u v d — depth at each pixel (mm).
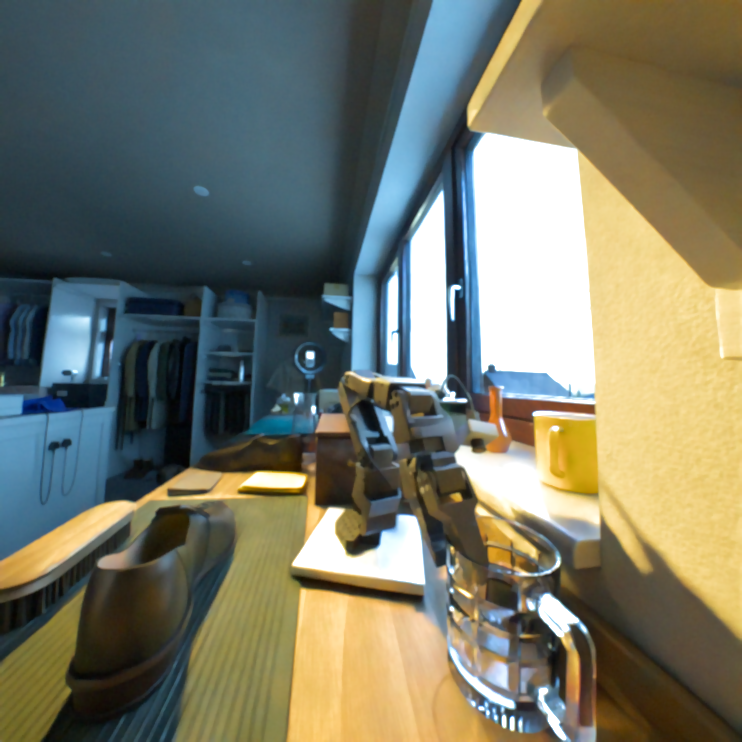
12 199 1815
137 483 2763
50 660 204
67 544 286
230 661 211
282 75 1055
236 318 3145
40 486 1372
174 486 544
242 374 3158
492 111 143
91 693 168
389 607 273
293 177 1612
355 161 1483
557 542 234
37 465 1384
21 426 1296
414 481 260
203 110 1200
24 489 1321
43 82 1077
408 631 245
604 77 112
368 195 1618
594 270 235
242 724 170
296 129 1293
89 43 947
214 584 292
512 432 633
